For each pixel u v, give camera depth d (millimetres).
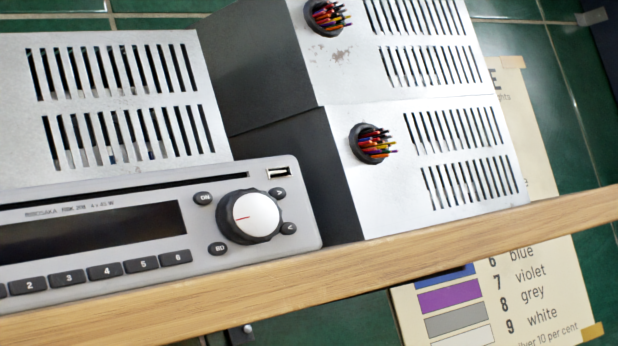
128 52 419
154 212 384
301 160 478
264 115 492
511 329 887
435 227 435
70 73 397
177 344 654
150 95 420
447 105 525
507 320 887
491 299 880
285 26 469
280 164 428
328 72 470
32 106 381
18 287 333
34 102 383
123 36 420
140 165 407
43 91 387
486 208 522
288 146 484
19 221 343
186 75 436
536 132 1003
